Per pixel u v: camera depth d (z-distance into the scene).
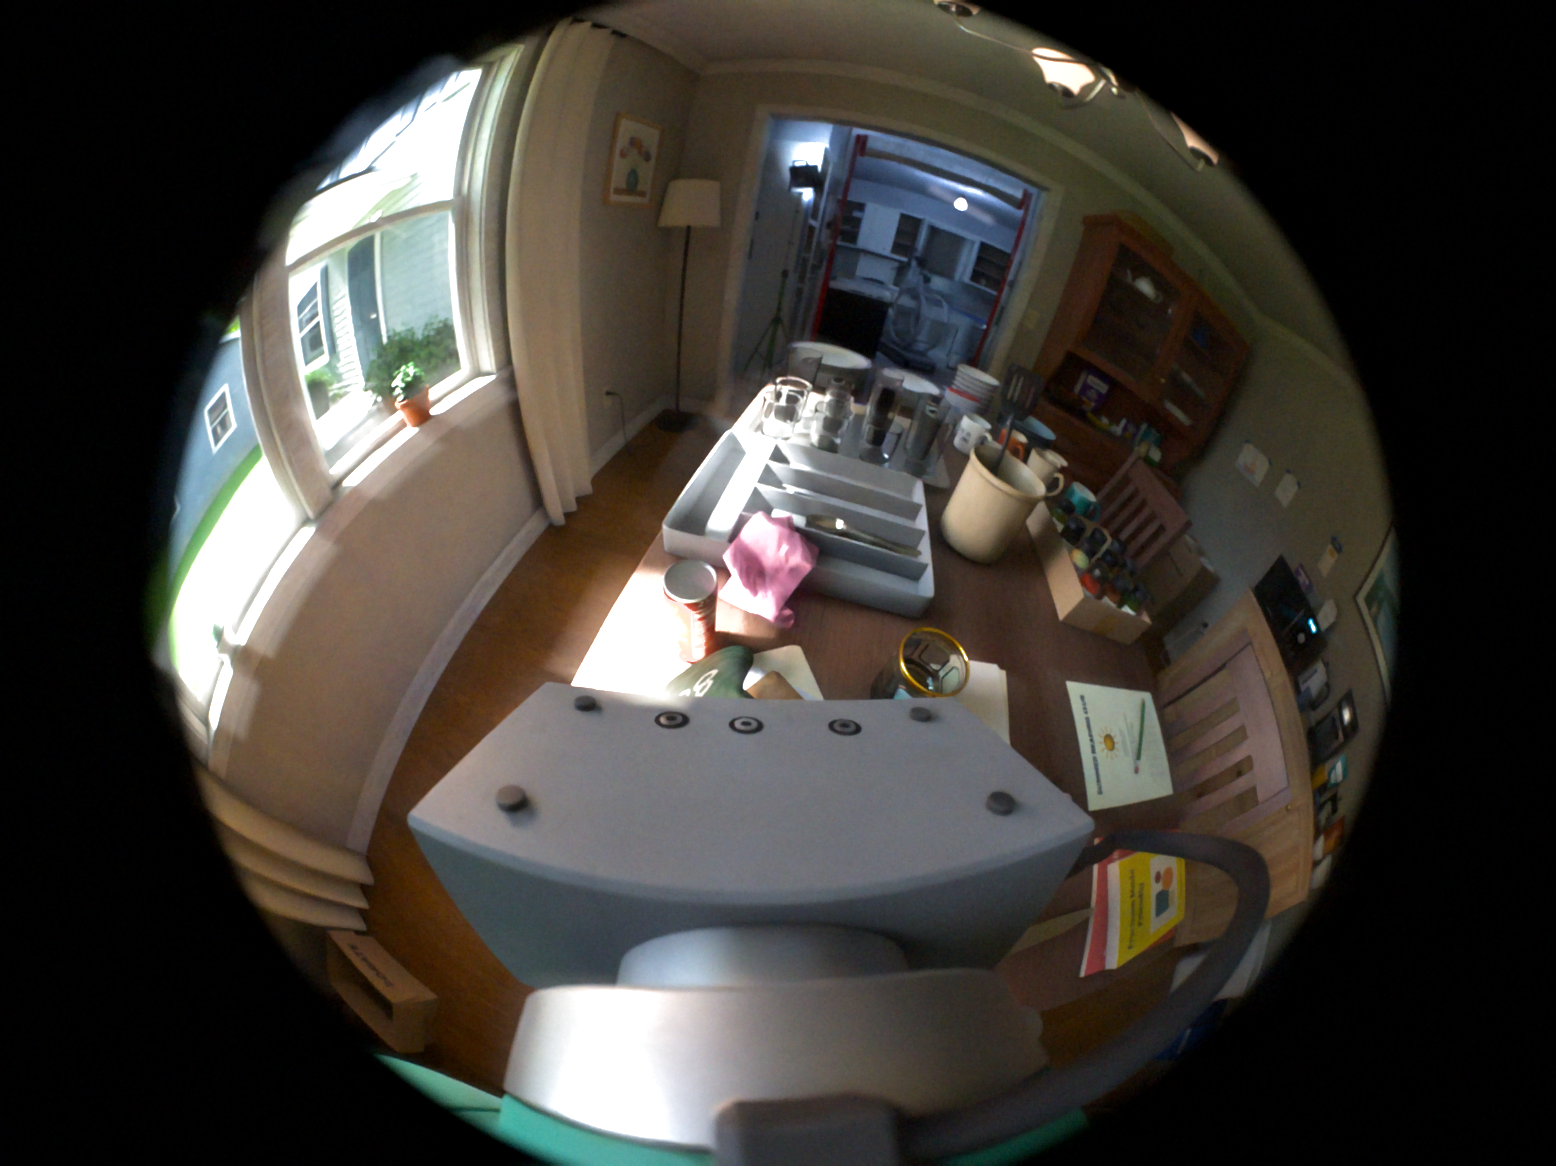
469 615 1.157
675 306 1.859
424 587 0.907
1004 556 0.678
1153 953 0.184
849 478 0.733
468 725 0.942
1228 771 0.754
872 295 2.785
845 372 0.986
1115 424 1.677
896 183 2.753
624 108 0.529
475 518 1.096
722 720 0.091
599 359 1.509
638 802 0.057
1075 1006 0.483
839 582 0.514
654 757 0.072
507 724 0.072
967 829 0.053
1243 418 0.993
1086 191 0.717
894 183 2.776
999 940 0.052
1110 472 1.579
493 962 0.492
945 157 1.498
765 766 0.073
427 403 0.679
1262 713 0.296
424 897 0.528
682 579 0.365
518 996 0.443
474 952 0.486
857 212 3.418
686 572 0.374
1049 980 0.211
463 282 0.637
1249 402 0.894
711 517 0.600
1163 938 0.192
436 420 0.736
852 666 0.473
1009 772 0.069
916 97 0.612
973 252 3.424
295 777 0.302
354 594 0.605
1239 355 0.697
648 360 1.966
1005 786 0.065
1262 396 0.748
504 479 1.196
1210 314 0.676
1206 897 0.499
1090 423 1.550
